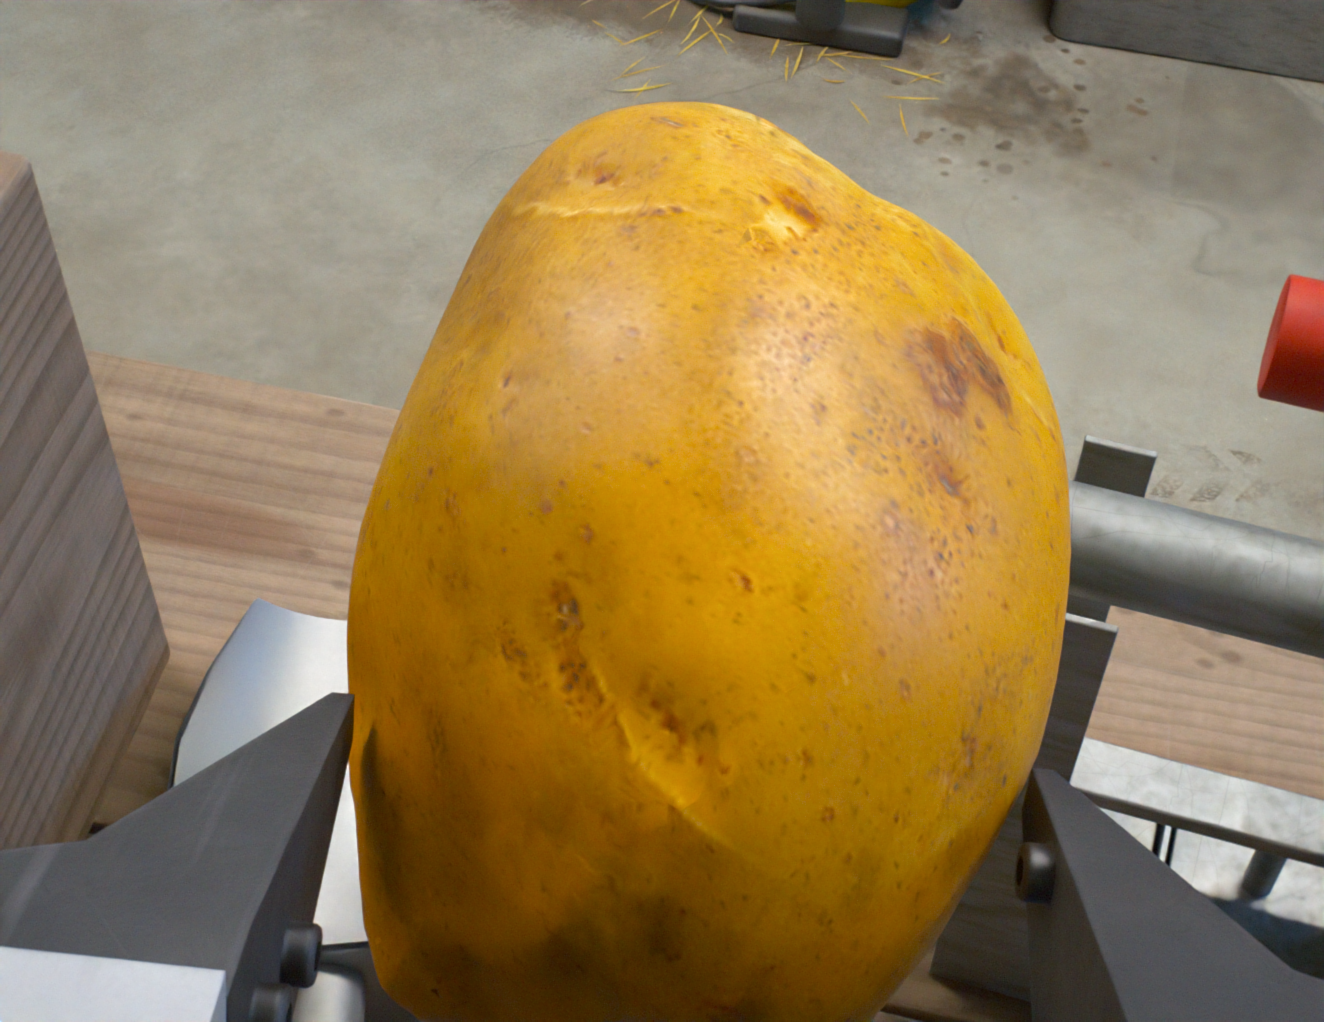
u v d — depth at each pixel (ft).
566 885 0.671
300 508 2.205
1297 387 1.286
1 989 0.537
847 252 0.747
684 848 0.658
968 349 0.750
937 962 1.872
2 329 1.584
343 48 6.954
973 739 0.709
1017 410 0.761
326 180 6.567
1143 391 6.087
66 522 1.768
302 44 6.963
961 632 0.701
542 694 0.682
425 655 0.716
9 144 6.642
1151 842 1.803
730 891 0.662
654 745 0.663
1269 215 6.544
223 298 6.249
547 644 0.684
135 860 0.607
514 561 0.695
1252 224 6.518
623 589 0.673
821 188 0.774
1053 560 0.755
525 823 0.680
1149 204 6.565
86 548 1.820
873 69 6.935
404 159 6.631
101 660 1.902
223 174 6.575
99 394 2.297
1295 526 5.792
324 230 6.432
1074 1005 0.644
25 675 1.747
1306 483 5.887
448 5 7.099
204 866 0.608
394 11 7.075
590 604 0.678
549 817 0.674
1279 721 2.064
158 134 6.683
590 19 7.060
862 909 0.687
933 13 7.118
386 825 0.737
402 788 0.728
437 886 0.722
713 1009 0.680
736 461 0.682
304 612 2.124
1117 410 6.040
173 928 0.574
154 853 0.613
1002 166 6.657
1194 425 6.011
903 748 0.684
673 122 0.795
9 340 1.599
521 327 0.735
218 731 1.946
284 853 0.625
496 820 0.691
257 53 6.931
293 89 6.825
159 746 2.024
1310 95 6.894
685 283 0.721
